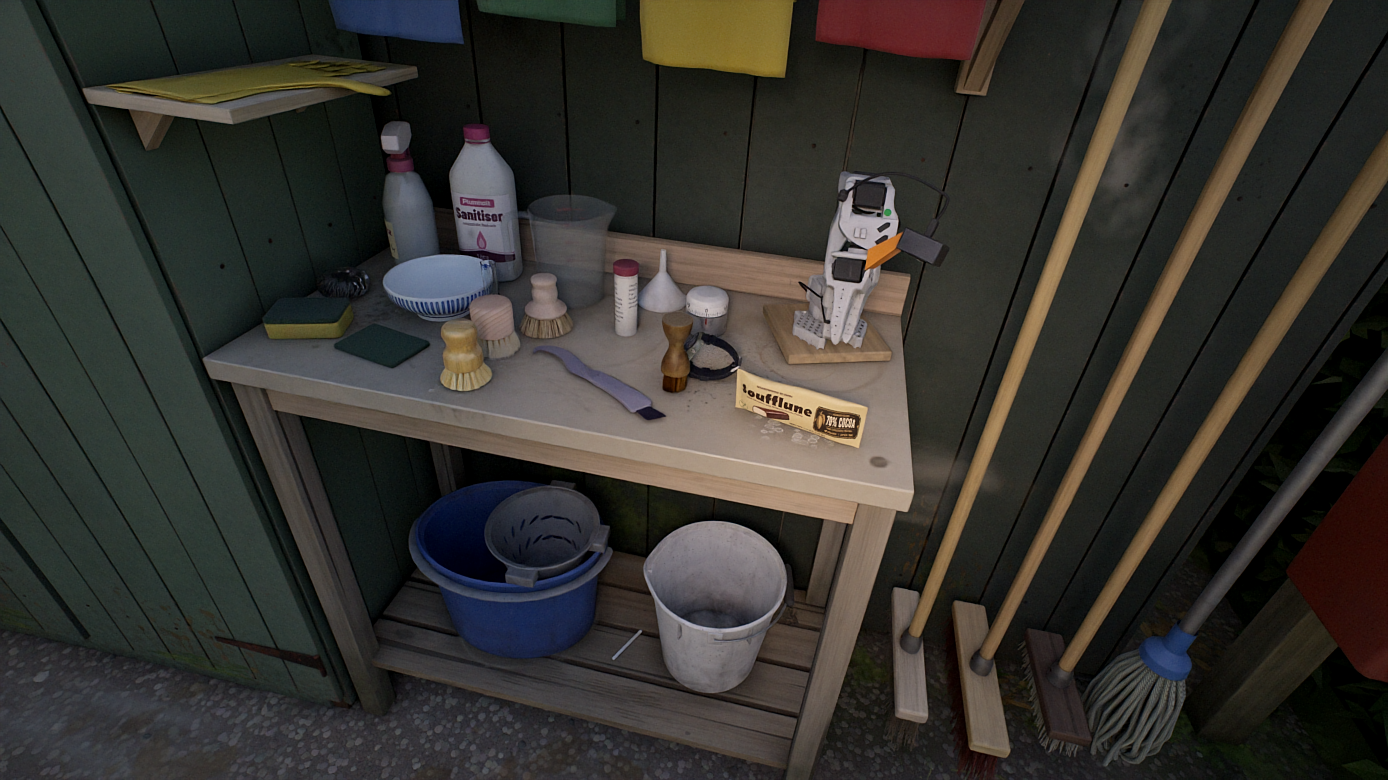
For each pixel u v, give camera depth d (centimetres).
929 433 122.8
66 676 135.2
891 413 83.8
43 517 111.6
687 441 76.5
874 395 87.0
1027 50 87.8
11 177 73.6
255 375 83.5
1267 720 144.1
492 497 132.6
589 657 127.5
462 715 132.9
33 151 71.1
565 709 118.5
